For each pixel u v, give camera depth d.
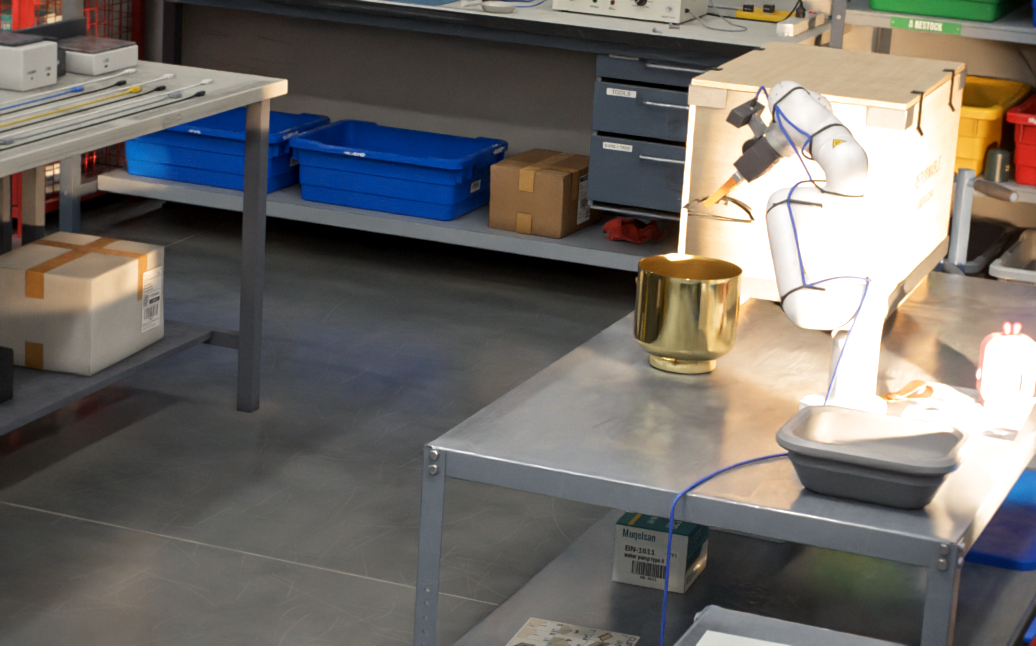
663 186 7.165
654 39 6.991
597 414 4.343
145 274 6.028
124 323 5.955
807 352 4.829
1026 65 7.391
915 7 6.876
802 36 7.115
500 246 7.534
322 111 8.316
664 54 7.049
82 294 5.773
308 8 7.444
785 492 3.988
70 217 7.916
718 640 2.617
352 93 8.259
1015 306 5.294
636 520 4.713
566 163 7.650
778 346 4.859
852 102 4.825
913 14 6.886
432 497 4.130
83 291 5.770
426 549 4.157
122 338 5.955
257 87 5.974
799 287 4.160
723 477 4.044
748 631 2.649
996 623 4.632
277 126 8.224
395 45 8.161
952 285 5.446
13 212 7.964
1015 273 6.894
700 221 4.990
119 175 8.031
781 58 5.270
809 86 4.928
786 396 4.523
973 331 5.065
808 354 4.815
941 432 4.057
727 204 4.628
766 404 4.466
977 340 4.997
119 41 6.150
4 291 5.837
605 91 7.168
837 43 6.939
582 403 4.402
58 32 6.125
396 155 7.647
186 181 7.975
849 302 4.168
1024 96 7.227
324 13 7.427
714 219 4.601
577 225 7.625
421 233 7.626
